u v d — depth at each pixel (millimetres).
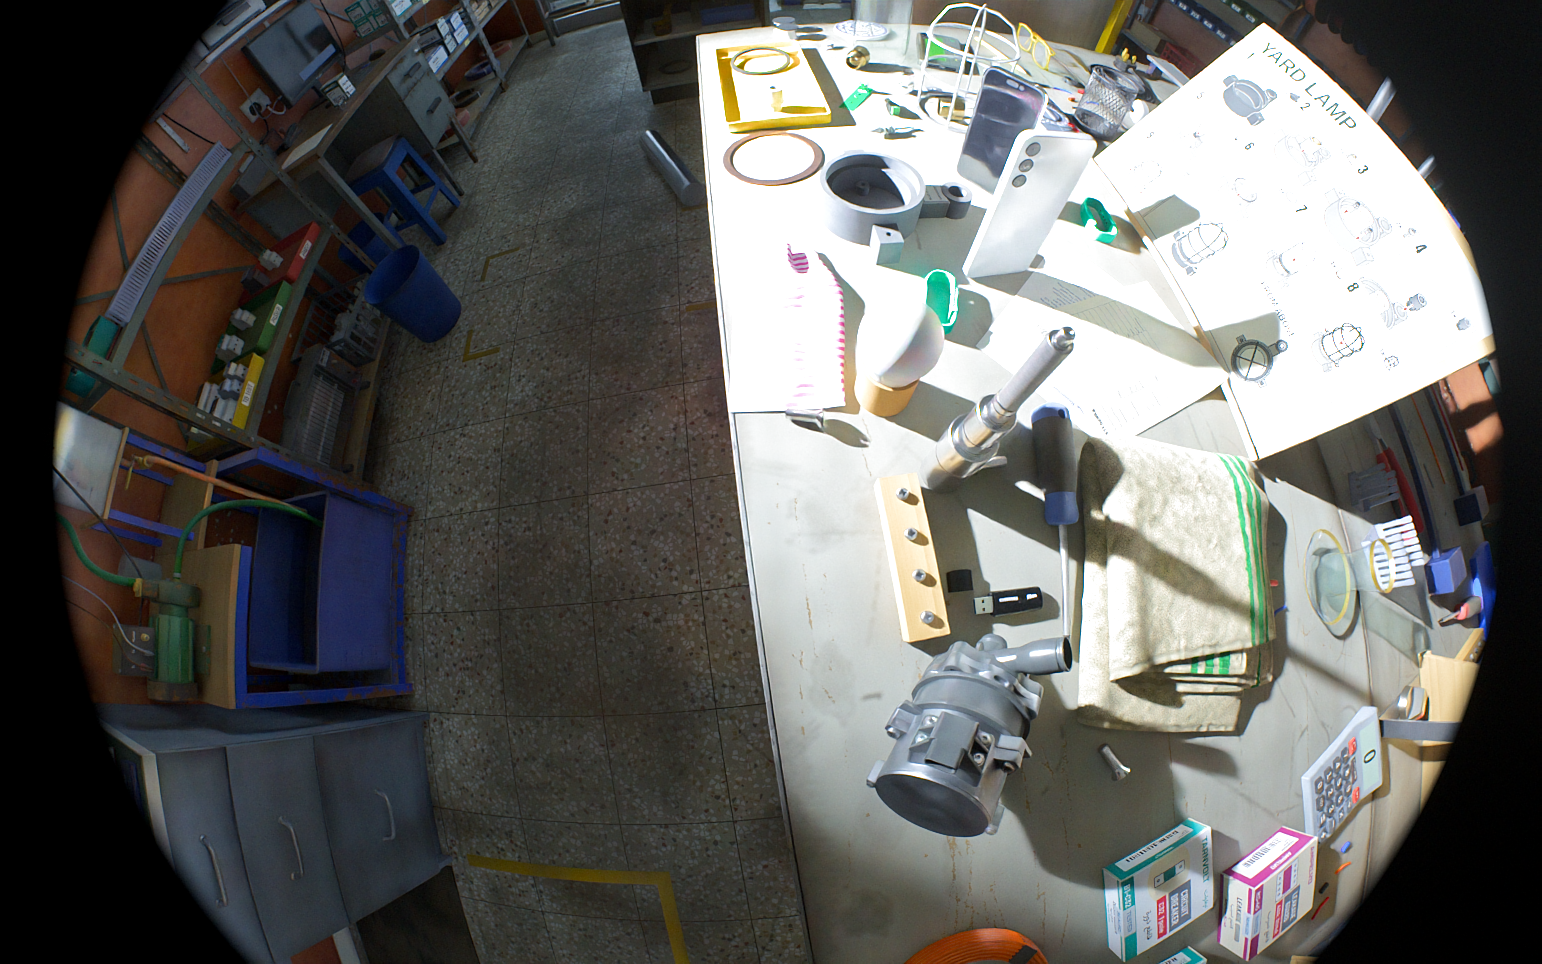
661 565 1150
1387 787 197
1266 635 269
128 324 380
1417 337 171
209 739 400
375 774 743
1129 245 430
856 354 387
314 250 949
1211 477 307
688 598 1122
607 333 1383
